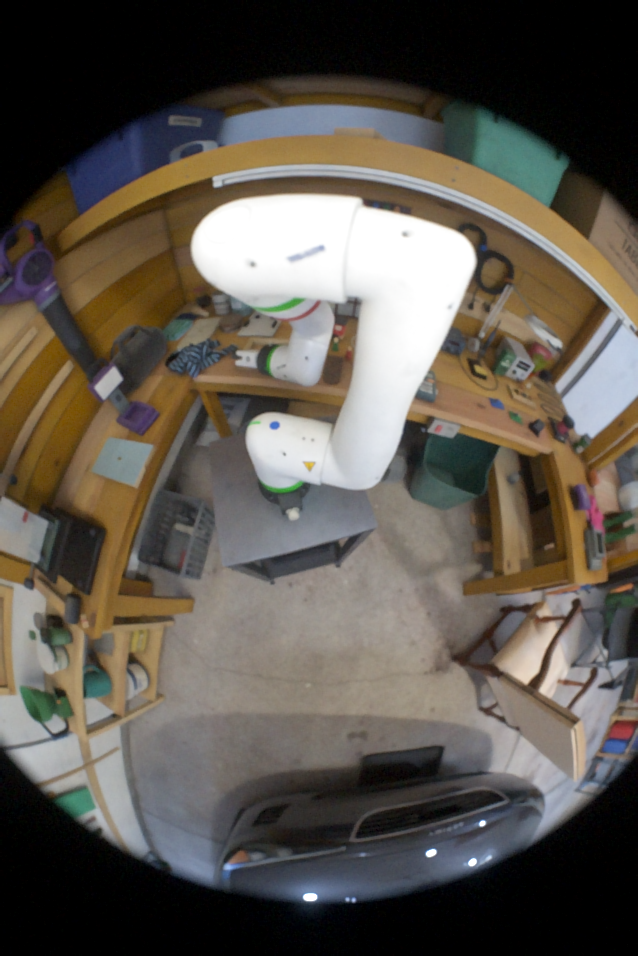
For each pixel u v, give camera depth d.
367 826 0.340
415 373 0.264
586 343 0.705
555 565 0.723
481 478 1.365
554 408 0.964
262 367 0.657
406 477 1.756
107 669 0.704
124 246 0.504
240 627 1.295
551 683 0.702
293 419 0.513
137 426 0.700
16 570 0.387
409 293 0.172
